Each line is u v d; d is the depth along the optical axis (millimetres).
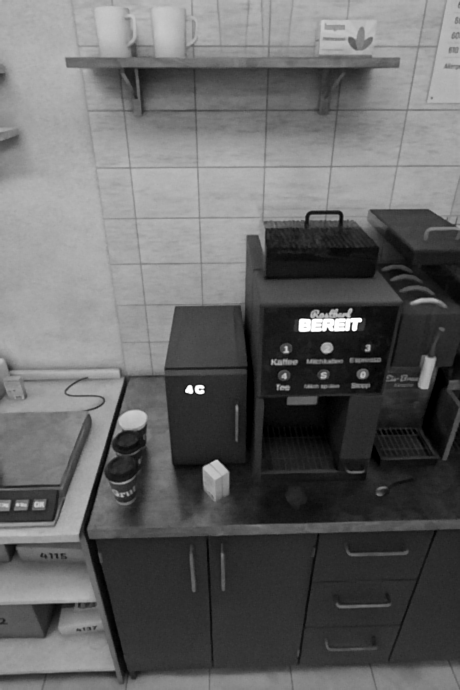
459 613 1449
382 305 999
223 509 1201
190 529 1161
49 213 1412
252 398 1251
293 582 1333
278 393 1116
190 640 1485
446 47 1207
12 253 1475
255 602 1381
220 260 1500
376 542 1246
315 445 1399
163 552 1240
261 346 1044
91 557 1261
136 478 1194
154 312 1592
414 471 1316
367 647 1477
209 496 1238
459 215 1446
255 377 1134
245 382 1182
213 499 1224
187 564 1272
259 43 1192
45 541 1148
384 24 1179
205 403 1214
